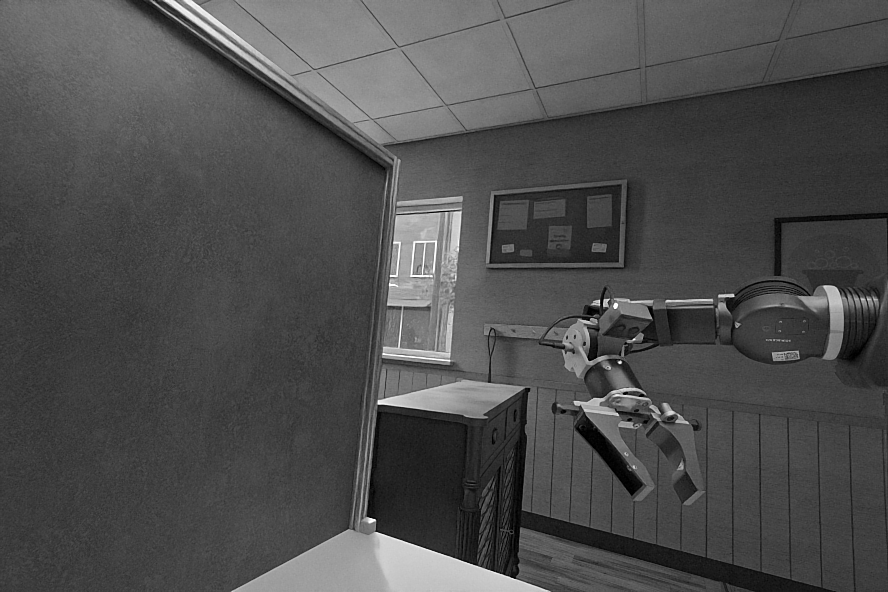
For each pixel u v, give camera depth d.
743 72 2.399
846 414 2.145
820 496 2.143
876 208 2.202
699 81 2.501
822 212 2.292
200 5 2.225
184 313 0.447
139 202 0.408
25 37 0.336
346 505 0.681
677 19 2.066
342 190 0.656
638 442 2.511
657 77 2.493
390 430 1.218
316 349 0.615
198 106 0.456
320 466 0.628
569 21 2.128
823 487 2.142
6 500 0.332
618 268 2.691
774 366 2.291
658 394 2.498
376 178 0.731
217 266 0.478
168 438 0.436
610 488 2.542
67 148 0.360
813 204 2.313
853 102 2.300
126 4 0.396
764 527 2.218
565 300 2.805
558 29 2.185
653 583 2.186
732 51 2.240
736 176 2.483
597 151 2.845
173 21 0.433
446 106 2.957
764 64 2.326
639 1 1.974
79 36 0.366
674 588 2.157
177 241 0.439
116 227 0.392
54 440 0.356
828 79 2.360
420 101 2.933
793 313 0.583
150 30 0.414
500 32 2.237
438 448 1.171
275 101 0.543
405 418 1.210
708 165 2.552
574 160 2.904
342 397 0.667
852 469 2.106
